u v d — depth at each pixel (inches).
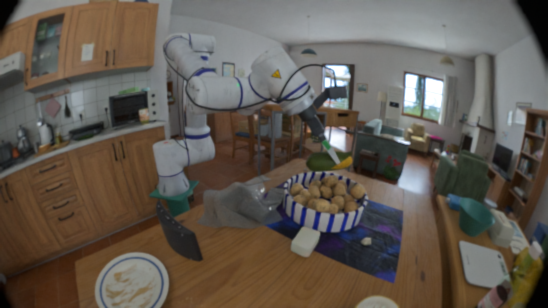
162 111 71.83
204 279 12.15
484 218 10.93
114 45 37.09
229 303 10.33
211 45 30.09
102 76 44.60
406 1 59.22
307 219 18.20
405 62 143.76
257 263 14.29
